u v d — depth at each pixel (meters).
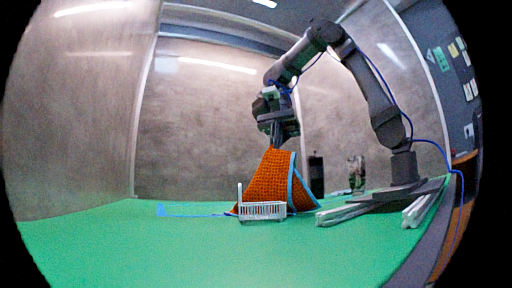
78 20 0.156
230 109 1.215
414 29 0.913
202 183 1.036
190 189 1.001
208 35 2.040
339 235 0.176
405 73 0.632
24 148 0.089
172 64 1.134
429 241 0.071
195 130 1.095
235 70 1.306
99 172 0.386
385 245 0.105
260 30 2.258
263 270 0.114
